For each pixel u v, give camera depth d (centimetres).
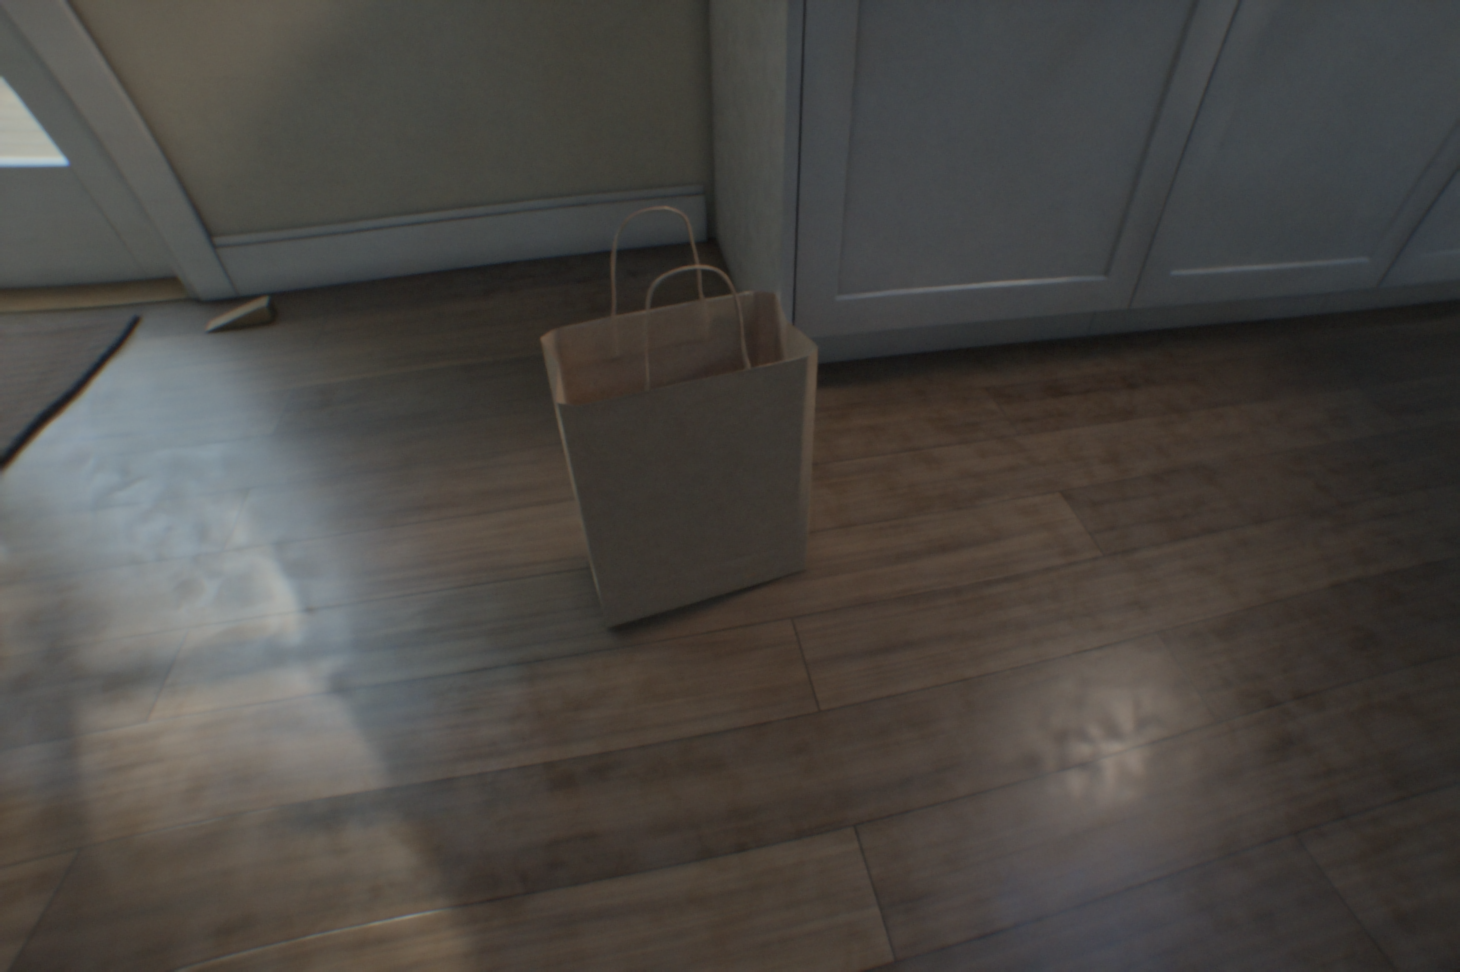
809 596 85.7
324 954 55.9
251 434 105.3
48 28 104.4
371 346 123.7
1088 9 83.6
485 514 94.1
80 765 66.9
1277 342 132.6
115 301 134.4
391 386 114.8
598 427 61.9
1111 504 98.2
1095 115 93.6
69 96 111.1
